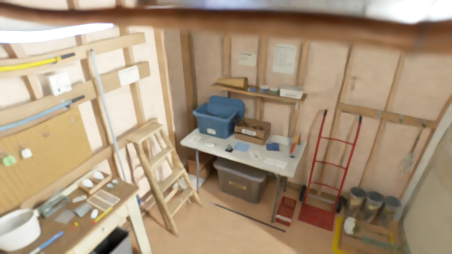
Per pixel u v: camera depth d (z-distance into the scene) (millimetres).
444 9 1125
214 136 2662
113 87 1894
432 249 1830
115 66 1990
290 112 2630
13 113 1292
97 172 1818
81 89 1649
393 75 2035
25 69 1296
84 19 257
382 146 2346
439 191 1872
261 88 2406
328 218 2579
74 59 1548
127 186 1775
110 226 1617
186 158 3347
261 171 2623
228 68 2649
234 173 2608
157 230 2455
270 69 2518
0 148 1282
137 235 1907
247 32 187
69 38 1577
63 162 1627
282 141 2561
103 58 1869
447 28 132
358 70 2155
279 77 2513
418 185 2215
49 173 1543
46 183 1535
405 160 2164
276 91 2353
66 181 1678
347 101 2317
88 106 1843
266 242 2341
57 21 280
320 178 2830
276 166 2199
